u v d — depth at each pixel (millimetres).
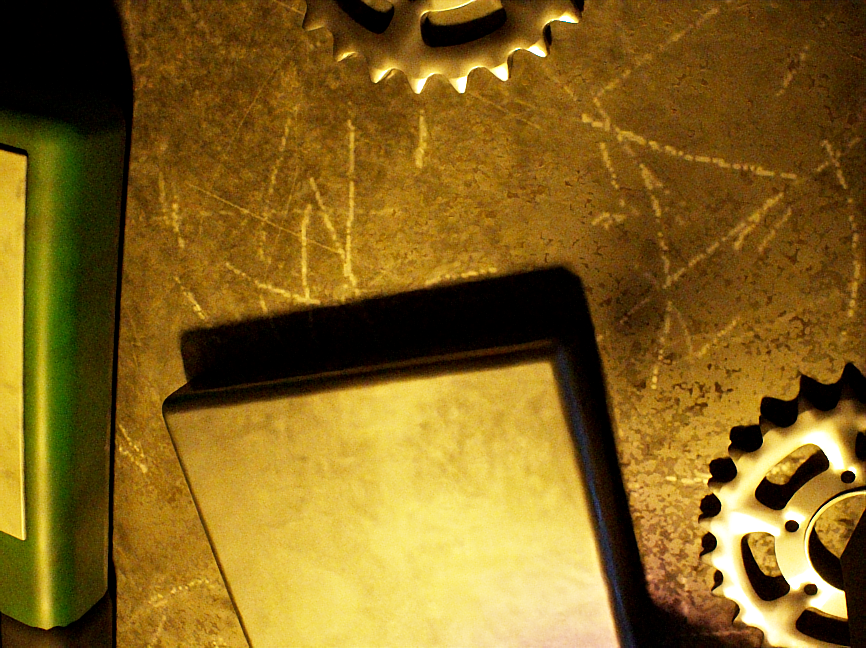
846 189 196
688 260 211
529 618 231
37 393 239
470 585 233
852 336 204
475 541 229
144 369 263
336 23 215
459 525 229
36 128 217
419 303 233
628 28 200
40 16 242
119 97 242
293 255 239
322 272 238
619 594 224
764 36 192
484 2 208
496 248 223
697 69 198
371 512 236
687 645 238
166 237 249
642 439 226
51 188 221
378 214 230
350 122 225
